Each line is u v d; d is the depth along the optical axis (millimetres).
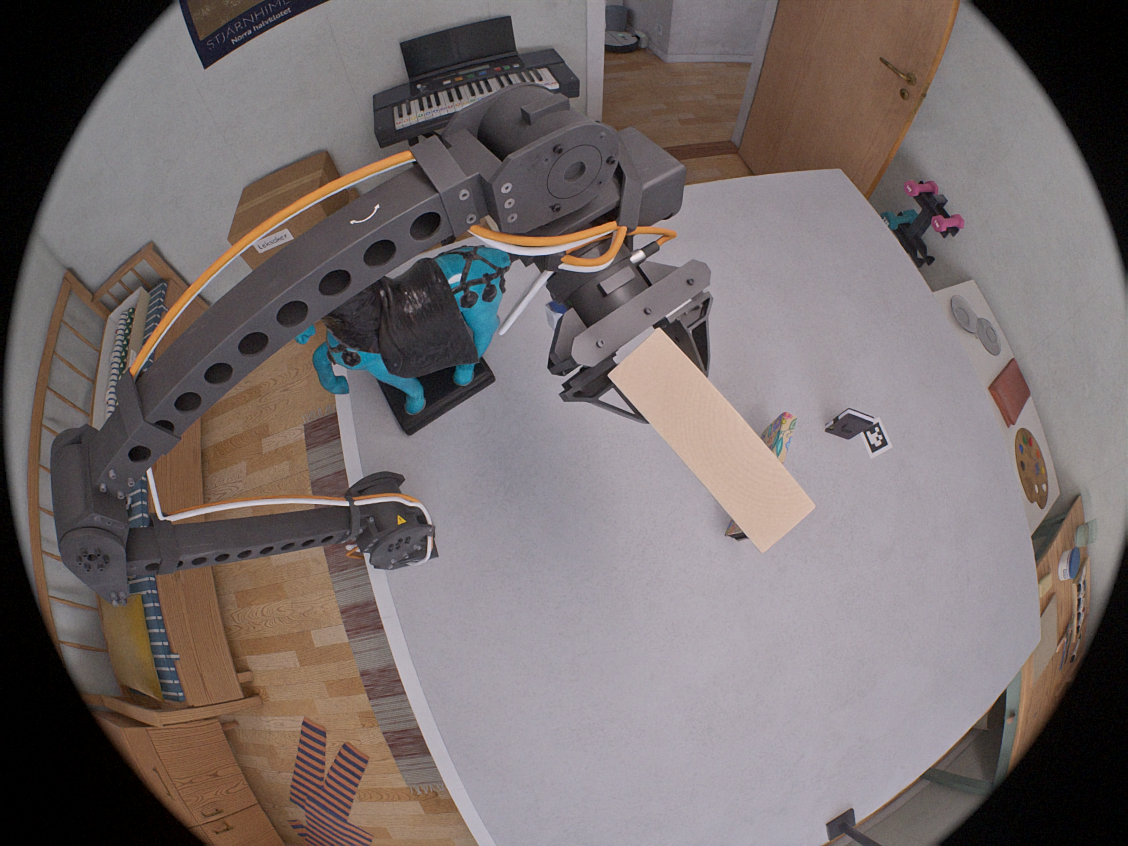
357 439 728
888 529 653
